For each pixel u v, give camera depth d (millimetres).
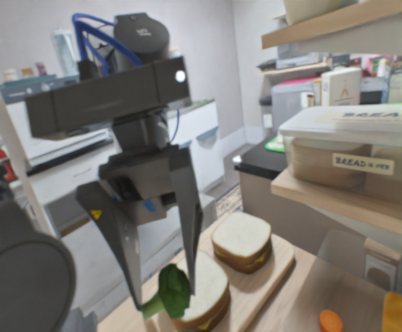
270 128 2976
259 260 376
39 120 154
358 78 799
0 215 114
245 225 437
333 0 275
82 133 170
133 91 155
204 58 2984
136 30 212
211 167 2575
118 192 232
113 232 203
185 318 300
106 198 196
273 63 2699
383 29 240
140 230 646
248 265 378
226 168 3106
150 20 226
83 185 183
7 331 109
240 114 3642
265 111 2945
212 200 704
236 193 2458
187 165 181
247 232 419
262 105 2938
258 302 334
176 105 169
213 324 311
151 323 358
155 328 349
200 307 309
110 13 2126
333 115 367
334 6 278
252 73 3311
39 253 124
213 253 441
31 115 154
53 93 154
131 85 155
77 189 182
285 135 367
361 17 235
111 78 155
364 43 255
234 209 2205
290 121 396
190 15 2750
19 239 117
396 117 300
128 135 192
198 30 2861
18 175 1803
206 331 307
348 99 822
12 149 1759
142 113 166
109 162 196
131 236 237
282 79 2974
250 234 412
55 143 1505
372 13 228
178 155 187
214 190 2644
